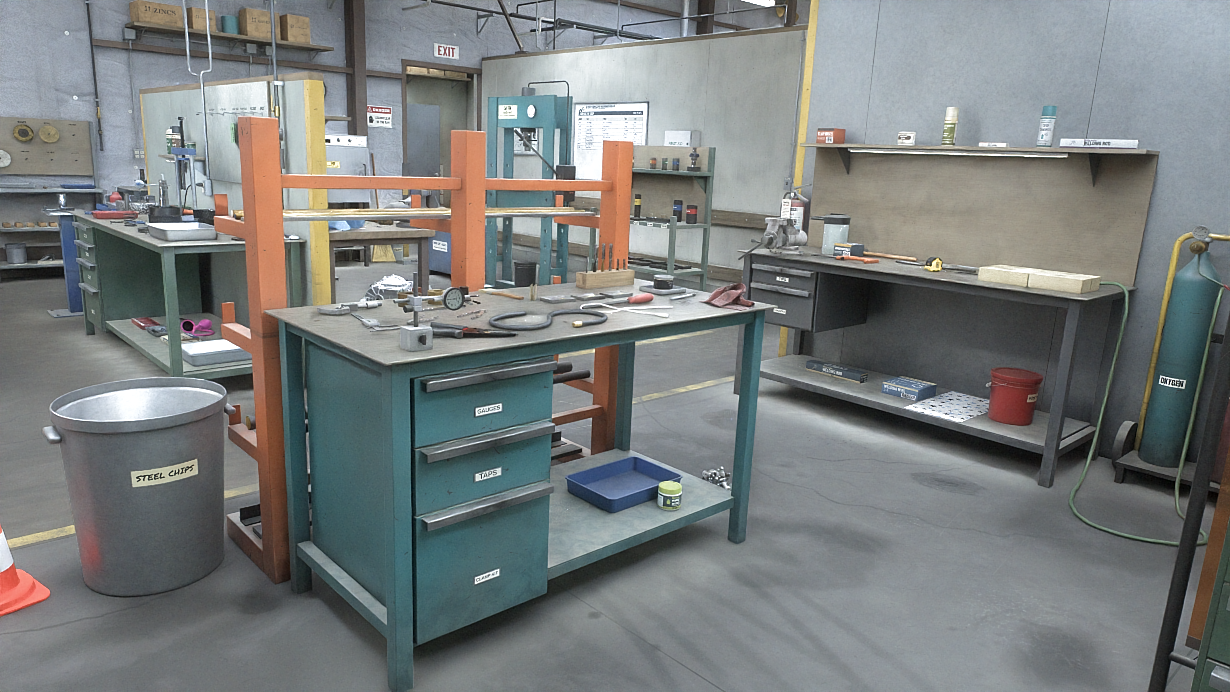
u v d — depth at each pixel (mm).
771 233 4643
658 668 2289
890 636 2497
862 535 3175
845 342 5211
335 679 2181
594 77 9371
